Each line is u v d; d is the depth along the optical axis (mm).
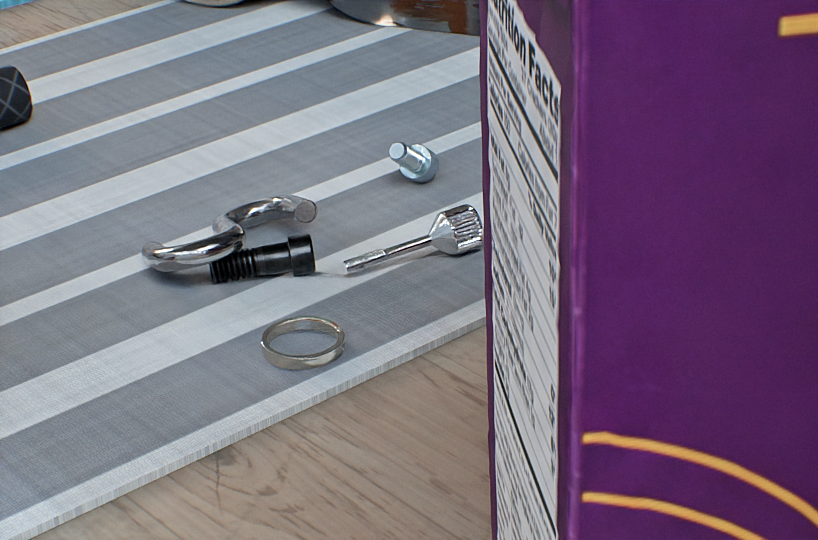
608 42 202
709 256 216
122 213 514
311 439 417
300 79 595
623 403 225
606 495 231
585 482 230
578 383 223
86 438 416
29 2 674
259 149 549
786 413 228
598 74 203
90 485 399
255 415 421
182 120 569
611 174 209
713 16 202
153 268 485
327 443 415
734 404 227
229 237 467
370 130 558
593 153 208
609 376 223
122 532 388
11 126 570
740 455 230
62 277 483
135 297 472
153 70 606
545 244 230
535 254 237
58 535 388
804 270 219
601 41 201
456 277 475
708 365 224
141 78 600
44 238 503
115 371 440
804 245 217
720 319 221
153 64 611
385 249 477
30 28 651
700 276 217
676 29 202
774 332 222
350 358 442
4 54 623
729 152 210
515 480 272
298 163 539
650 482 231
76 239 502
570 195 212
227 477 405
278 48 619
